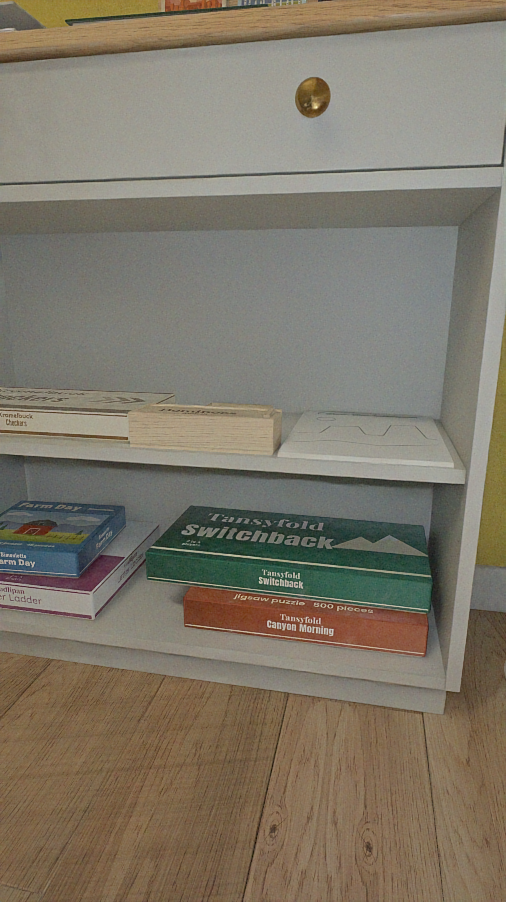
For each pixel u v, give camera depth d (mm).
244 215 744
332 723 730
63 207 689
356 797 621
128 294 963
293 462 677
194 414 703
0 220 806
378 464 657
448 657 690
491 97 531
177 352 972
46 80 609
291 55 556
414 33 530
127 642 782
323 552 814
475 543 646
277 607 759
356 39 541
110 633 787
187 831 580
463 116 540
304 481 986
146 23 561
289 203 650
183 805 610
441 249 846
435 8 510
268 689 791
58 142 624
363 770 657
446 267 851
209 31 552
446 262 850
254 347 942
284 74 561
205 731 715
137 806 608
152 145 604
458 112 540
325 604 768
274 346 935
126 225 851
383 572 755
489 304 578
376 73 545
